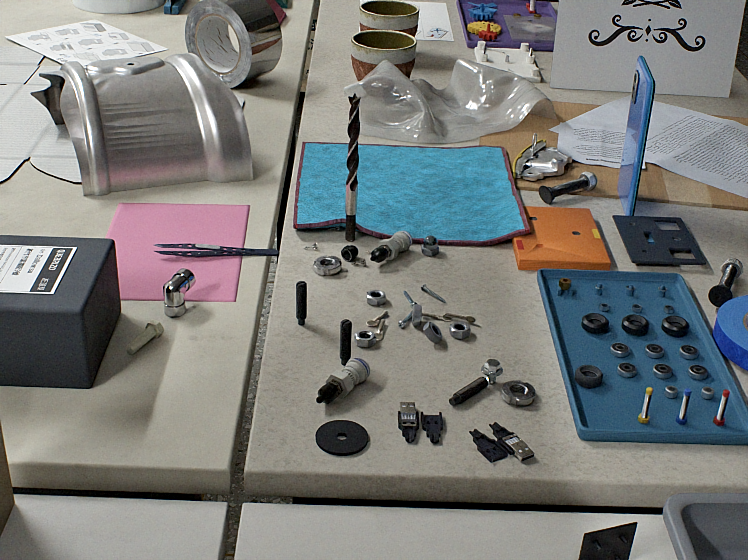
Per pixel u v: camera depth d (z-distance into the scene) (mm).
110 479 770
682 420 824
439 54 1610
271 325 935
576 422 816
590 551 703
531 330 943
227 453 781
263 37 1404
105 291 877
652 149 1303
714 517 723
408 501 829
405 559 722
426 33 1698
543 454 794
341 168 1221
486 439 802
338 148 1271
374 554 725
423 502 829
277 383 860
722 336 909
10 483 743
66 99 1140
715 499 719
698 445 809
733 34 1456
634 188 1112
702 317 950
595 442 808
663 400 854
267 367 879
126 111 1150
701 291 1014
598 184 1209
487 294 995
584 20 1458
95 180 1137
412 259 1048
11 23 1672
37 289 827
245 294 979
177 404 831
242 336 918
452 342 922
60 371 832
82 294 824
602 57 1477
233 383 858
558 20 1459
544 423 827
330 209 1128
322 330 931
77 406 823
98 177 1136
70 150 1241
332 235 1086
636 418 832
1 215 1098
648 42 1466
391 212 1127
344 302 973
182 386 851
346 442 793
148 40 1619
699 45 1464
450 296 989
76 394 837
